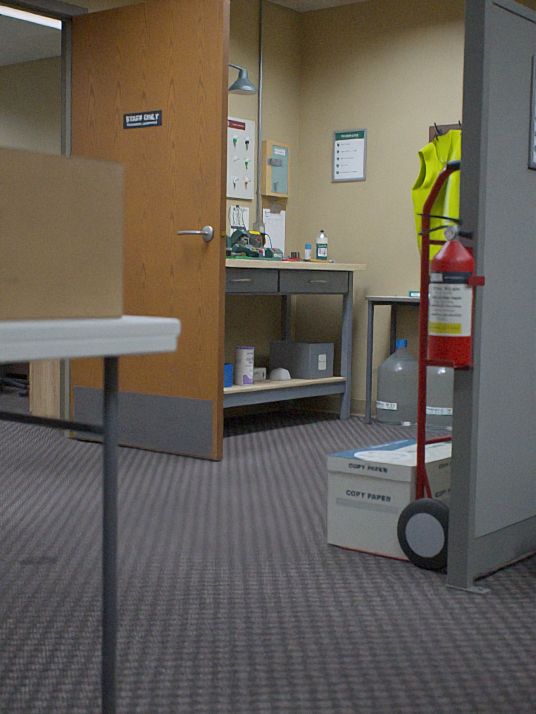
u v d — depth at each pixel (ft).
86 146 16.489
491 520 9.378
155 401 15.869
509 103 9.163
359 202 20.501
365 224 20.438
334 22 20.670
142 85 15.723
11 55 25.885
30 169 5.040
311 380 19.334
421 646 7.679
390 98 19.957
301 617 8.290
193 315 15.343
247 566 9.731
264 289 17.920
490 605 8.685
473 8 8.779
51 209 5.163
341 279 19.690
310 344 19.417
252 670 7.148
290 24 20.898
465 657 7.469
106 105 16.187
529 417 9.870
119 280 5.580
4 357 4.699
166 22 15.382
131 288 16.058
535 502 10.092
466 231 8.629
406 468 9.945
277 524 11.419
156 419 15.874
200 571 9.536
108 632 5.577
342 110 20.649
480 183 8.823
